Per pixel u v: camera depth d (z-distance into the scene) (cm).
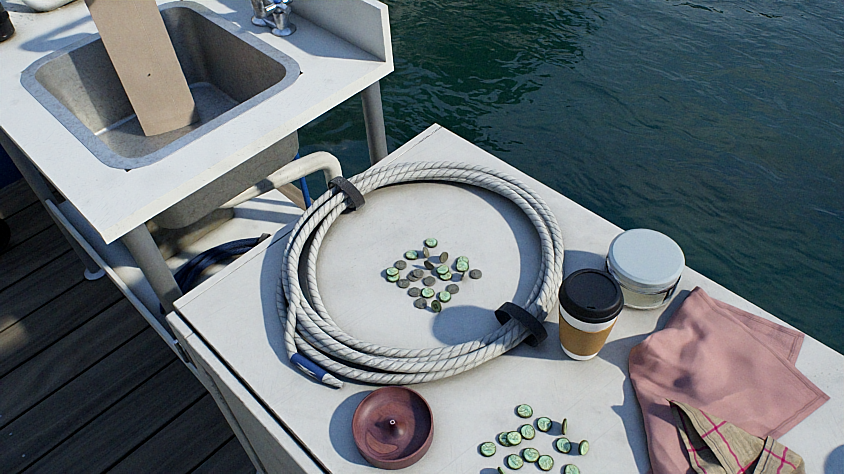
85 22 115.0
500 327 76.6
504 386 71.4
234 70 116.1
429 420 67.4
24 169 159.9
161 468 150.4
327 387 72.5
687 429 64.9
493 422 68.6
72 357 172.4
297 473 77.6
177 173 86.2
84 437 156.6
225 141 90.2
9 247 201.1
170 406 161.0
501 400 70.2
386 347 73.0
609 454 65.6
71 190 85.1
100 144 91.1
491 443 66.7
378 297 80.5
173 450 153.2
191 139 90.7
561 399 69.9
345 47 104.8
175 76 112.5
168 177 85.8
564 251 83.8
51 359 172.4
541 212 85.8
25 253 198.9
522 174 94.0
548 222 84.5
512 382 71.6
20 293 188.3
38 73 105.5
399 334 76.7
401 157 98.0
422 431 67.3
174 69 111.7
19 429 159.1
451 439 67.6
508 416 69.0
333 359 74.9
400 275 82.7
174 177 85.7
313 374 72.6
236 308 80.6
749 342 72.4
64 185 85.8
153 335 175.7
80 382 167.1
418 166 92.3
